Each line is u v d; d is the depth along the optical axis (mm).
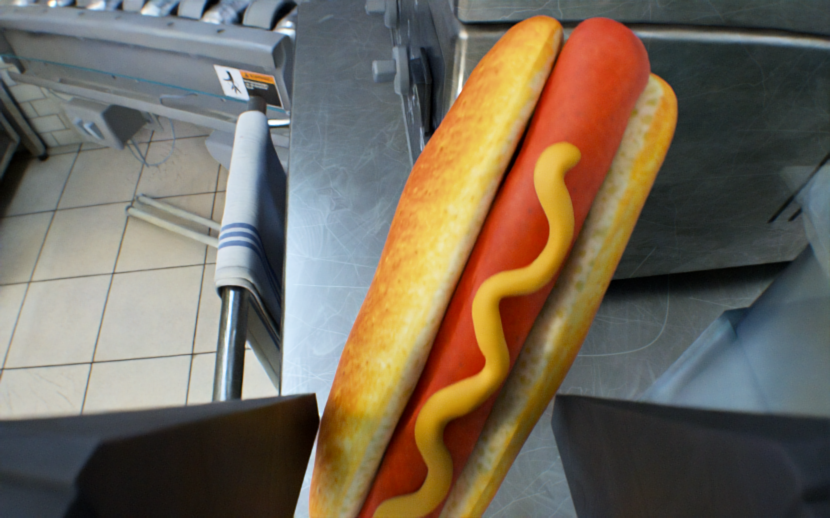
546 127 93
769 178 252
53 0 895
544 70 92
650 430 70
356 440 113
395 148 429
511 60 93
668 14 163
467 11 156
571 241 98
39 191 1598
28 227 1508
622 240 100
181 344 1288
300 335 328
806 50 179
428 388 110
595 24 88
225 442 73
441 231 101
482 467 113
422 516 111
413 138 342
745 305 344
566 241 91
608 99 87
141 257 1444
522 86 92
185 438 61
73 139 1715
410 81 325
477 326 99
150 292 1376
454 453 109
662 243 298
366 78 486
